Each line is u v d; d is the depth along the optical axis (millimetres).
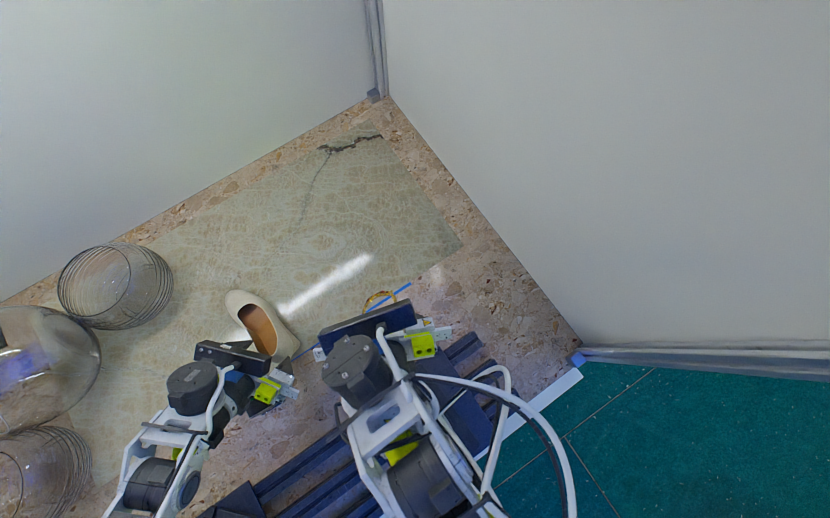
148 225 886
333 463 741
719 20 272
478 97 614
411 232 876
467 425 718
